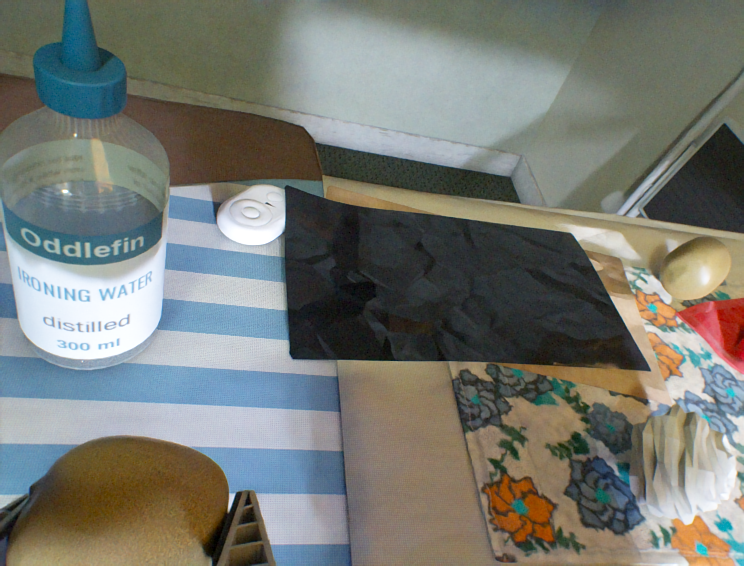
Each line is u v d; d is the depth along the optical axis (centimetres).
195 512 15.9
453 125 205.1
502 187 215.8
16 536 15.1
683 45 150.1
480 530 30.9
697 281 45.7
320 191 46.1
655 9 161.5
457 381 36.7
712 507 33.1
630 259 51.1
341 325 37.1
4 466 27.1
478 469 32.9
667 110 152.0
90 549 14.7
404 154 209.4
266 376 33.6
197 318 35.0
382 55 185.1
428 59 187.7
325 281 39.3
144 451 16.6
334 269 40.2
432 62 188.5
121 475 15.7
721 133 128.0
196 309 35.4
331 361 35.5
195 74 183.3
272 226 40.3
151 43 175.8
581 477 34.5
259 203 41.3
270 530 28.2
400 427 33.6
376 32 180.1
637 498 33.8
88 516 14.9
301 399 33.2
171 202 40.9
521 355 39.2
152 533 15.1
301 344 35.5
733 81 134.7
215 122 97.5
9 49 173.7
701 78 143.2
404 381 35.8
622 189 163.8
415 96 195.9
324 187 46.4
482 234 47.2
